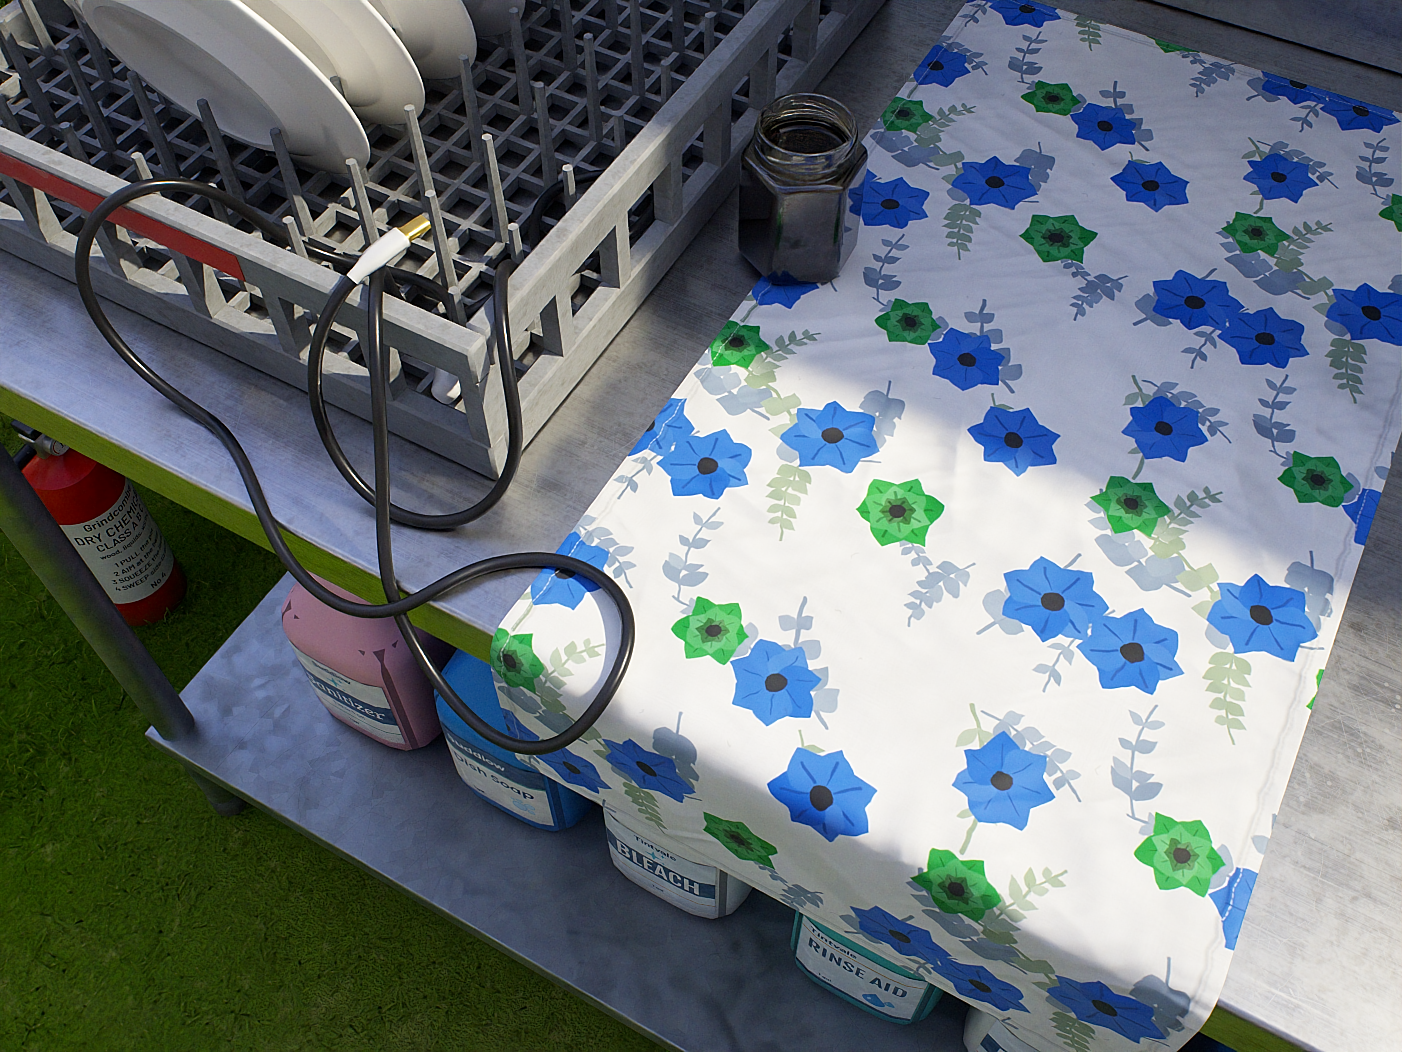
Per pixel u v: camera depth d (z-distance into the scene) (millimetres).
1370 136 847
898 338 746
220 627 1677
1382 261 781
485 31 864
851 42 902
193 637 1673
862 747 600
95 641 1199
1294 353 739
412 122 738
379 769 1352
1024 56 896
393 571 649
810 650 630
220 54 669
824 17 904
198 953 1443
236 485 688
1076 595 647
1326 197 814
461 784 1342
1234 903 558
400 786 1341
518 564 653
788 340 745
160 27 676
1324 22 882
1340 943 549
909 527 671
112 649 1215
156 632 1670
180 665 1650
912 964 655
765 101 810
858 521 673
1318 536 667
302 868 1498
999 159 835
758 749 598
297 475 692
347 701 1302
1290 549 663
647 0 922
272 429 710
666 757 618
